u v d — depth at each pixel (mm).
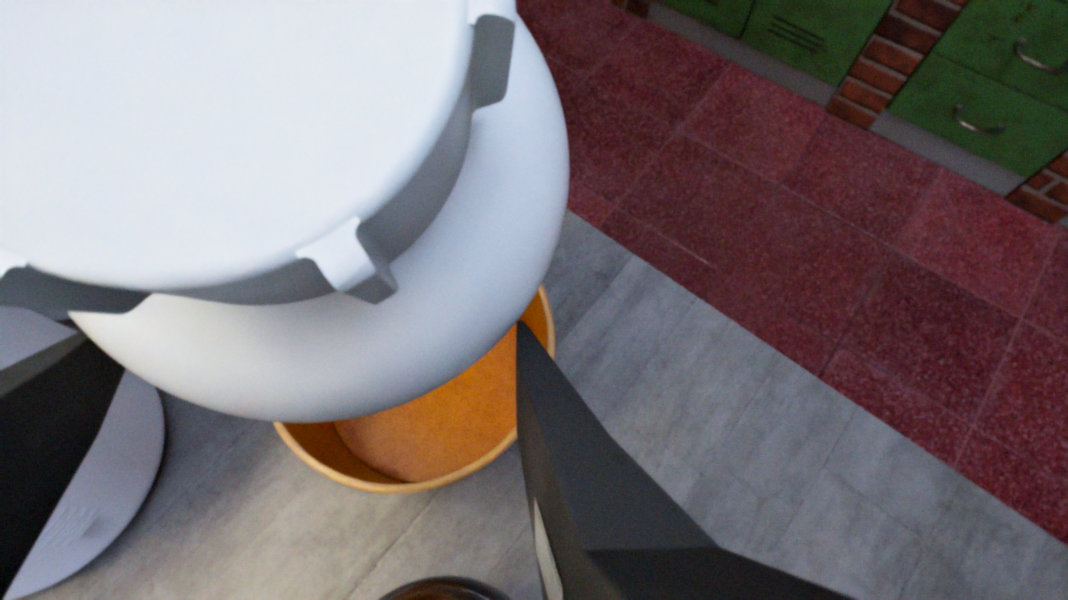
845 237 1434
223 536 331
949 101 1370
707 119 1593
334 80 57
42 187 52
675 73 1663
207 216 54
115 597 319
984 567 319
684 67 1672
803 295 1371
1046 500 1177
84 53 55
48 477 100
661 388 363
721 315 383
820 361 1303
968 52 1267
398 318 91
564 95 1635
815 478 340
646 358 371
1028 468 1203
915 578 318
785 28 1488
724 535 328
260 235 54
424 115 57
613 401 360
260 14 57
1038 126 1291
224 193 54
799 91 1614
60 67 54
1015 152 1364
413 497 338
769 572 59
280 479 344
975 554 322
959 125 1398
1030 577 317
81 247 52
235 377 90
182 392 95
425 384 103
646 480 78
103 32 55
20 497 95
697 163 1532
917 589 315
